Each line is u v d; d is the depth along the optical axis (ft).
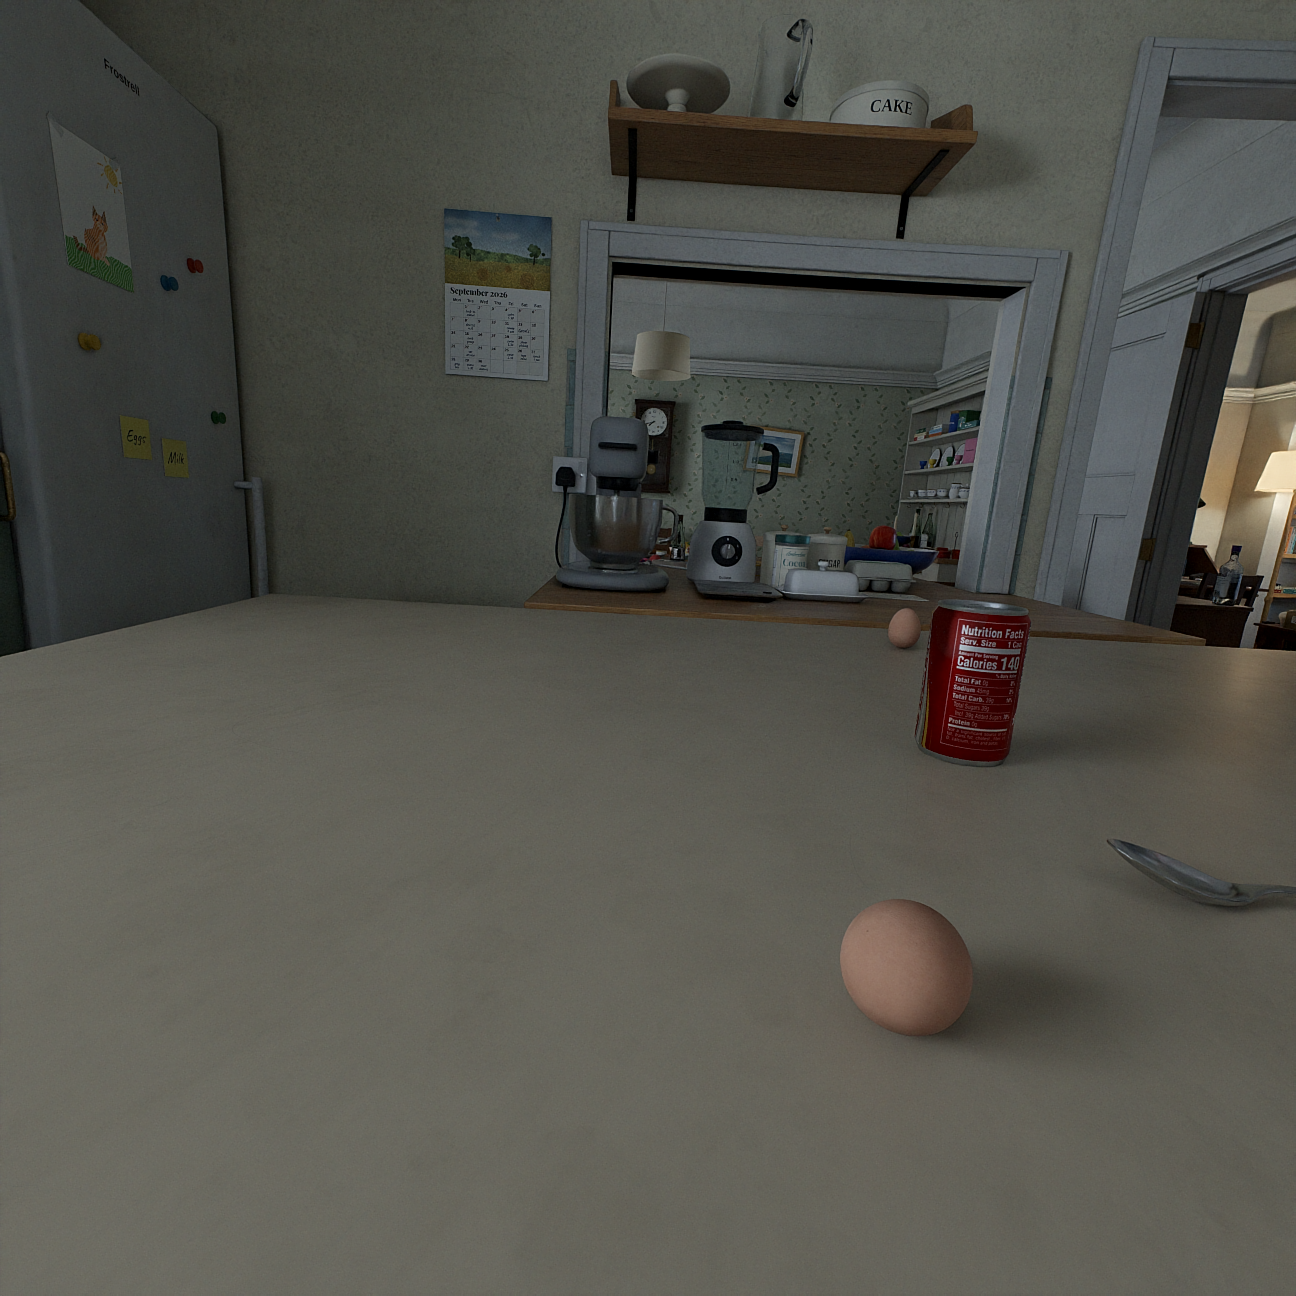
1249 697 2.634
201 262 4.923
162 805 1.255
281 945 0.895
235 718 1.729
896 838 1.290
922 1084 0.737
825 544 5.508
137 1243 0.551
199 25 5.113
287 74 5.177
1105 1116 0.717
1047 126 5.335
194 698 1.867
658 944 0.936
